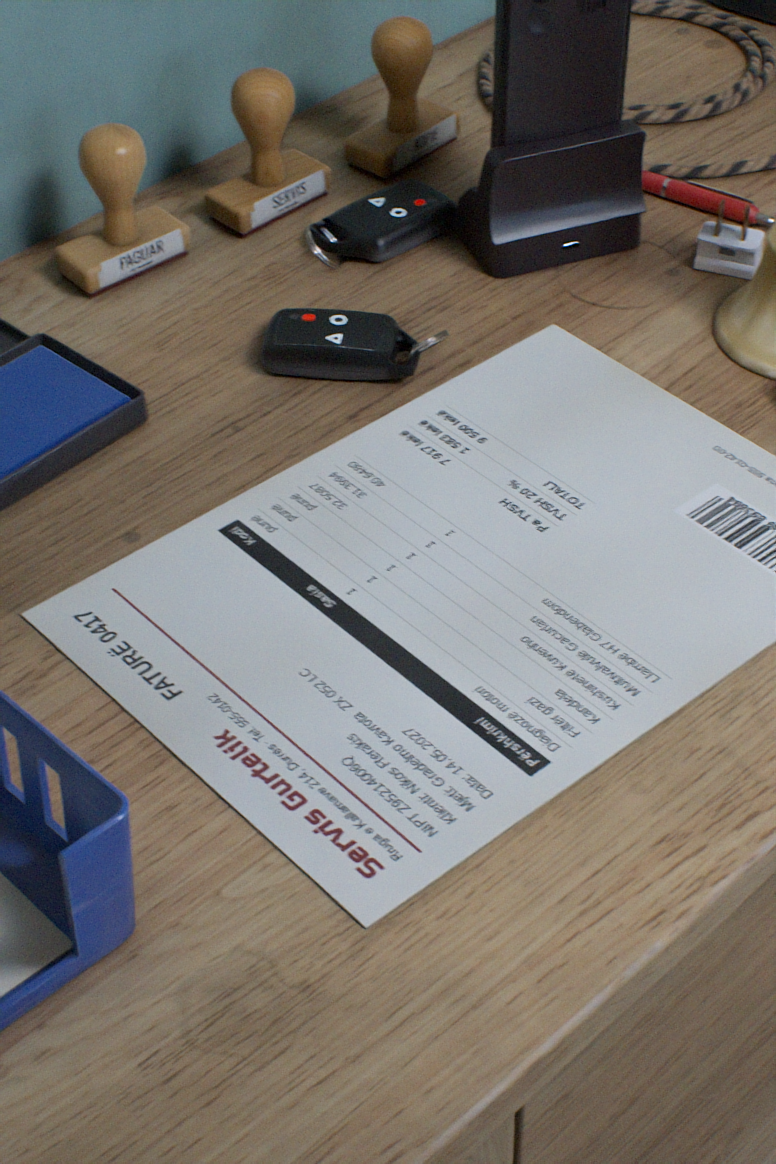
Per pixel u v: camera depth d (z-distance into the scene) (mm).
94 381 890
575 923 678
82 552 826
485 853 702
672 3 1165
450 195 1026
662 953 674
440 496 845
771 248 892
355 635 784
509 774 728
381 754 736
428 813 715
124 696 761
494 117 933
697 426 877
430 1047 643
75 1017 654
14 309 958
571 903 685
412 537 826
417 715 751
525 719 748
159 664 774
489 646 777
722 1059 817
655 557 814
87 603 801
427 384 906
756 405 890
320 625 788
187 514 842
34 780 683
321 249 991
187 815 718
